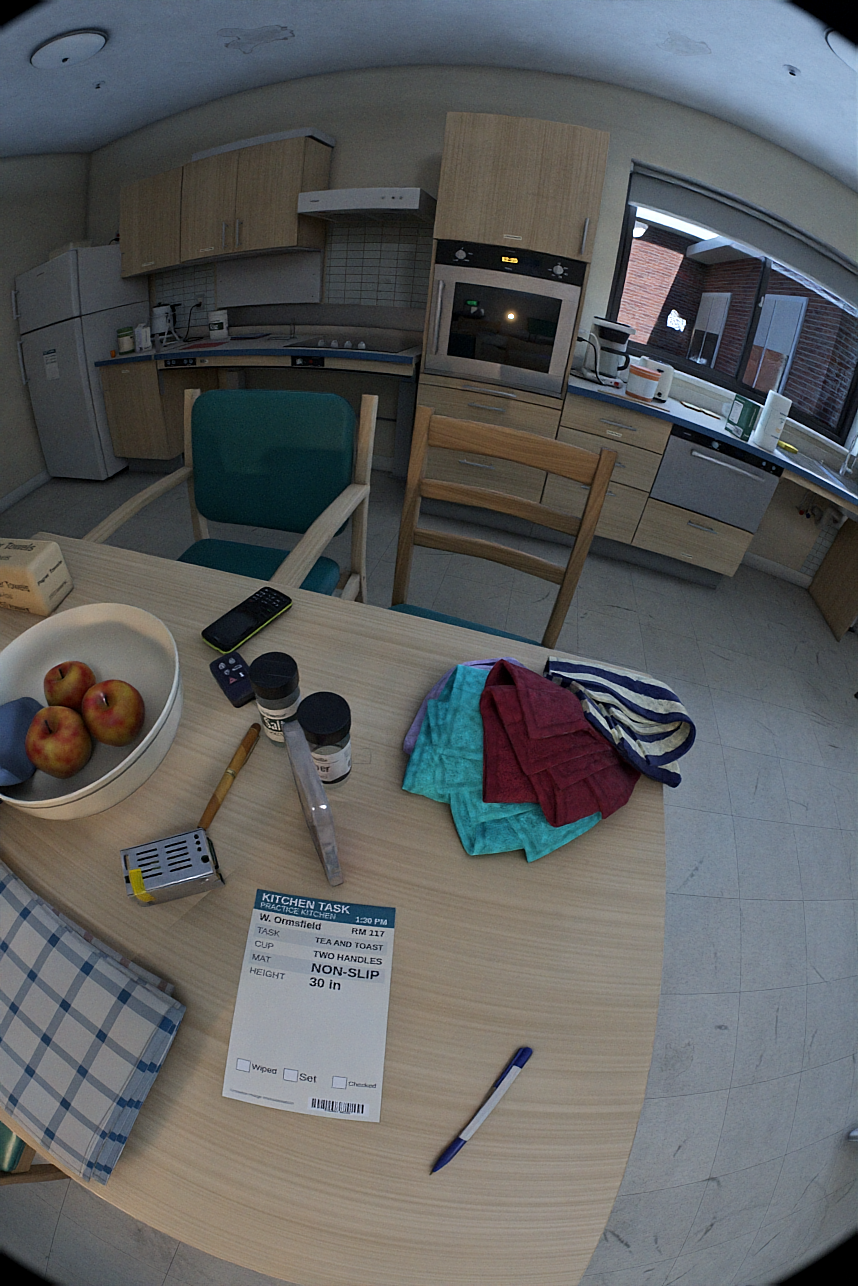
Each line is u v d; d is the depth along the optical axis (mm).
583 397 1732
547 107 1105
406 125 1335
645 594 2107
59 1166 98
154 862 338
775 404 1447
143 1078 196
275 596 638
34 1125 115
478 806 425
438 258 1471
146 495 1039
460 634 637
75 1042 199
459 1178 179
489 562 2157
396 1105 233
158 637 493
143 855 334
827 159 585
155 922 321
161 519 2256
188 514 2304
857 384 1613
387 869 394
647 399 1701
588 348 1890
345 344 1872
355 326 2249
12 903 271
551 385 1737
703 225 1386
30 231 1422
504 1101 236
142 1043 217
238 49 663
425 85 1118
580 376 1939
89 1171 103
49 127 719
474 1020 293
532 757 418
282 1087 233
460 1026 289
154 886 316
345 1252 108
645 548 2112
